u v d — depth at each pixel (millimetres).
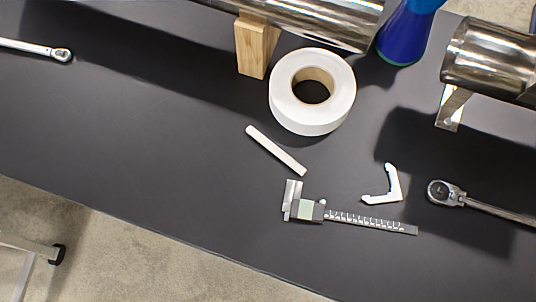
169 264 1587
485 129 884
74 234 1623
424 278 795
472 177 853
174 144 877
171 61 935
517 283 791
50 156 871
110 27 962
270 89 854
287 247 813
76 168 863
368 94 909
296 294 1553
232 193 845
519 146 872
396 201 839
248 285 1563
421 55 922
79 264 1589
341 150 871
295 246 814
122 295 1555
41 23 966
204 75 925
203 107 902
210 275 1575
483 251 809
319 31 745
